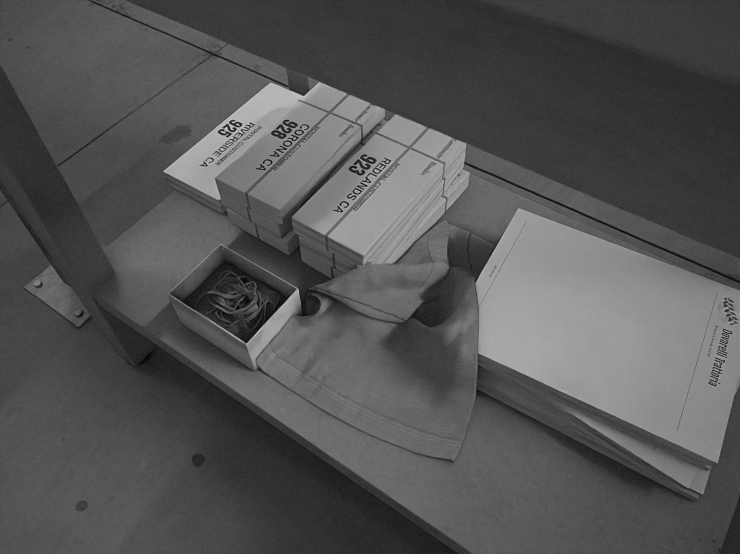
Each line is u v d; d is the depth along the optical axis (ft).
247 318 2.297
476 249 2.662
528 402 2.173
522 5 0.422
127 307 2.535
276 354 2.368
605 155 0.680
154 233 2.772
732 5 0.349
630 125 0.638
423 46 0.725
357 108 2.828
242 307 2.368
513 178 3.848
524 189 3.809
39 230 2.327
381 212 2.442
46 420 2.956
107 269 2.600
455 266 2.610
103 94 4.449
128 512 2.690
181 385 3.049
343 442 2.171
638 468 2.066
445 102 0.763
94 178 3.935
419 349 2.301
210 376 2.364
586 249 2.408
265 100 3.171
